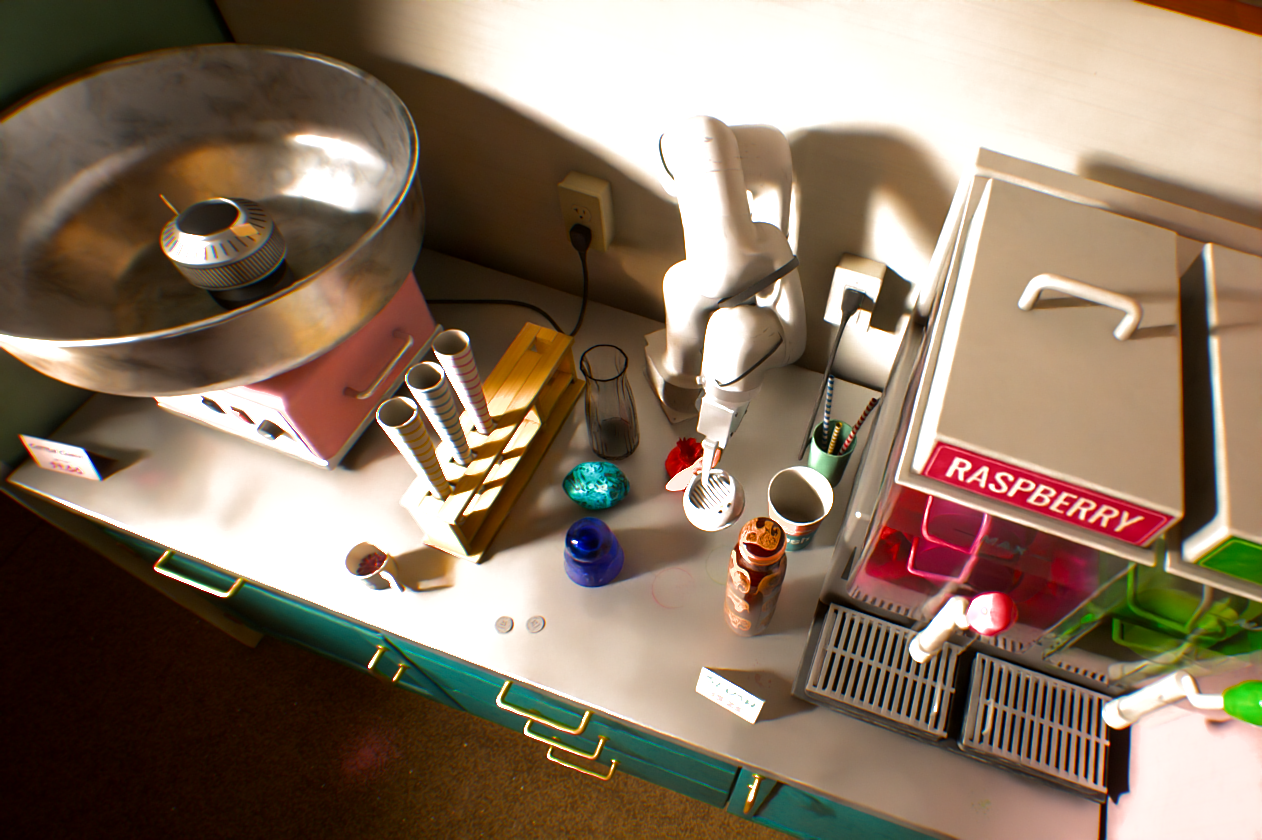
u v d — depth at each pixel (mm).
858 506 819
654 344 1207
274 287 987
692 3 884
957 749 937
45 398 1063
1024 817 930
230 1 1095
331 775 1551
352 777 1553
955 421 513
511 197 1248
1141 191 897
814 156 1003
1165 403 545
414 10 1010
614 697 959
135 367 755
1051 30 785
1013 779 955
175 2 1067
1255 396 560
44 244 932
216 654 1660
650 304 1360
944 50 837
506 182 1223
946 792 937
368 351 1070
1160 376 560
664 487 1144
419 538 1051
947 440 505
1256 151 817
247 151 1085
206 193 1070
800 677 968
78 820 1444
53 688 1576
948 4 797
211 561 999
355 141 1086
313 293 800
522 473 1116
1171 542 542
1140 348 575
